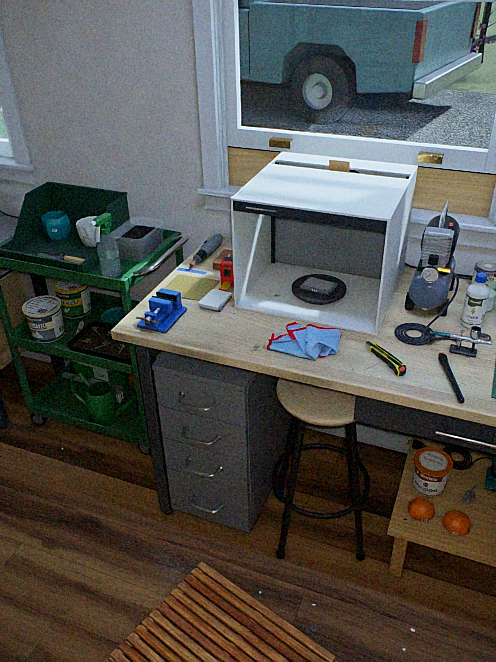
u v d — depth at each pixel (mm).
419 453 1915
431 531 1802
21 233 2184
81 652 1746
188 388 1767
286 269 1931
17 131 2255
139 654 1716
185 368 1754
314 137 1896
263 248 1873
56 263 2023
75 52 2017
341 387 1474
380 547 2018
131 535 2076
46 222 2174
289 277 1888
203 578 1910
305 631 1785
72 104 2126
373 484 2243
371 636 1769
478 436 1454
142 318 1639
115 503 2192
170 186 2150
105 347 2198
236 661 1716
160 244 2113
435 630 1780
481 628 1782
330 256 1888
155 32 1881
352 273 1890
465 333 1627
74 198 2247
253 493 1973
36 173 2346
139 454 2392
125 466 2341
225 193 2044
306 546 2026
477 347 1573
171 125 2025
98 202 2215
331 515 1850
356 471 1818
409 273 1907
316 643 1732
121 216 2150
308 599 1869
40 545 2050
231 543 2042
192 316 1723
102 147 2172
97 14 1920
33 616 1840
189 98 1952
